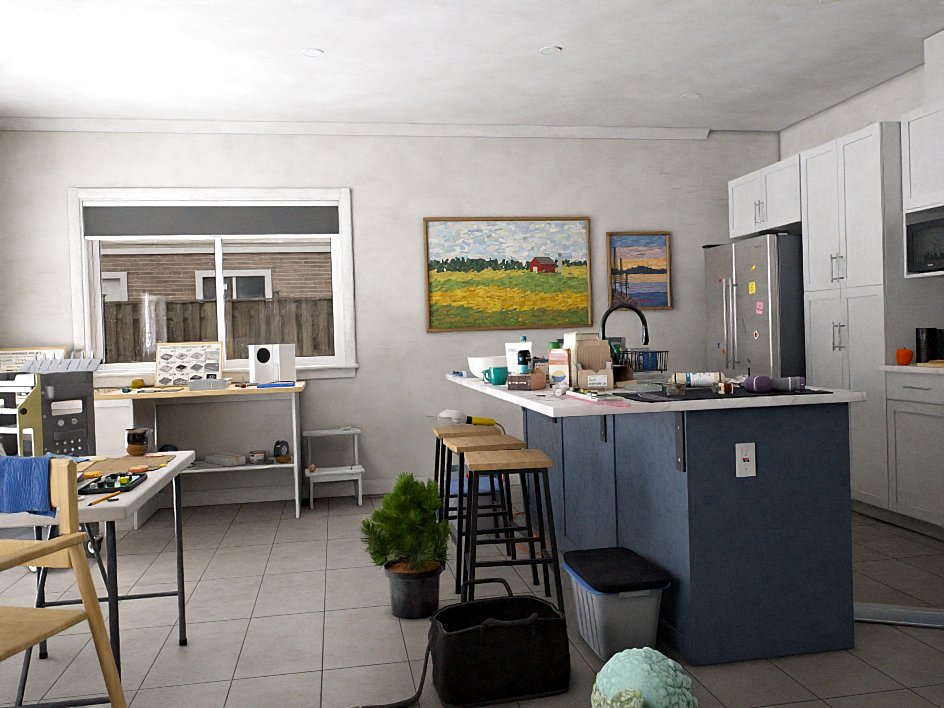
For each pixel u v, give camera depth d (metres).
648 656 2.071
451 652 2.430
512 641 2.472
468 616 2.685
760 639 2.737
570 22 4.016
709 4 3.848
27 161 5.421
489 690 2.459
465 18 3.923
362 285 5.835
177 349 5.480
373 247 5.847
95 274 5.607
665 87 5.151
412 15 3.866
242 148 5.674
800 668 2.657
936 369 3.976
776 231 5.146
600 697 2.065
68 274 5.475
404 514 3.253
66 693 2.645
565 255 6.099
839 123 5.667
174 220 5.615
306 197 5.747
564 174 6.103
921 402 4.174
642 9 3.882
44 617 1.762
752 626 2.731
